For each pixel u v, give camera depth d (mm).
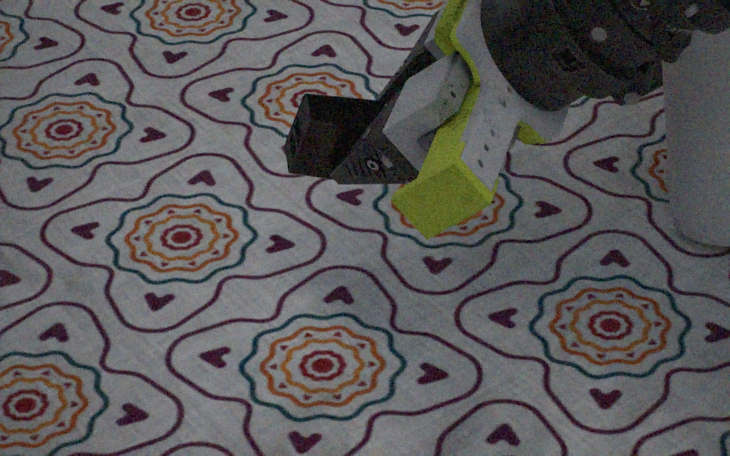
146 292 816
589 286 811
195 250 839
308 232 847
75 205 869
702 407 746
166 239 846
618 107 923
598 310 797
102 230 853
